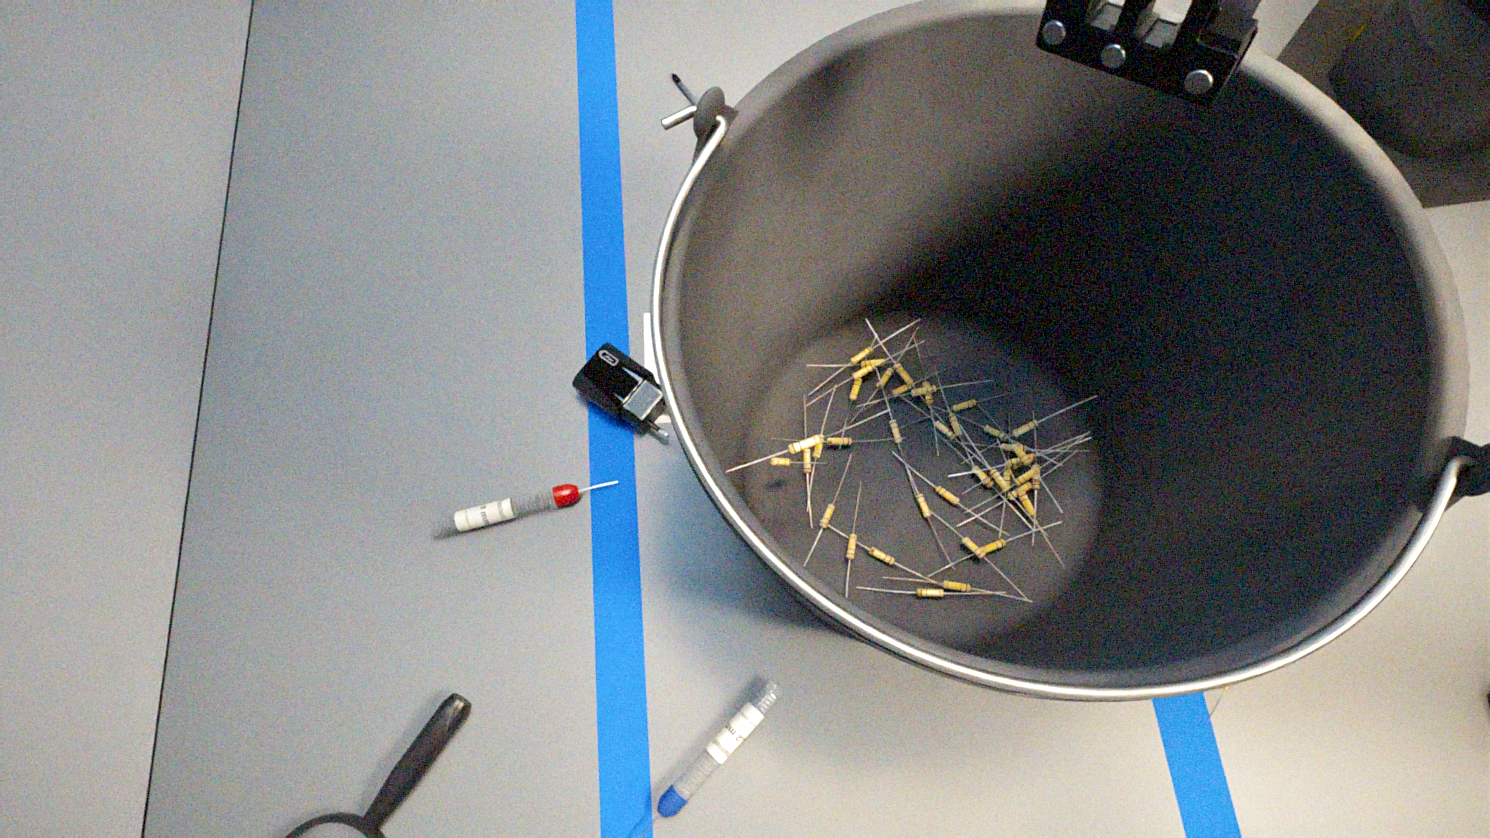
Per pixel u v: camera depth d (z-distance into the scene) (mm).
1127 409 475
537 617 519
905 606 503
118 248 515
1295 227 327
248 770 499
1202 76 233
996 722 487
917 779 479
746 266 390
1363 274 302
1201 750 477
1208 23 234
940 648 247
